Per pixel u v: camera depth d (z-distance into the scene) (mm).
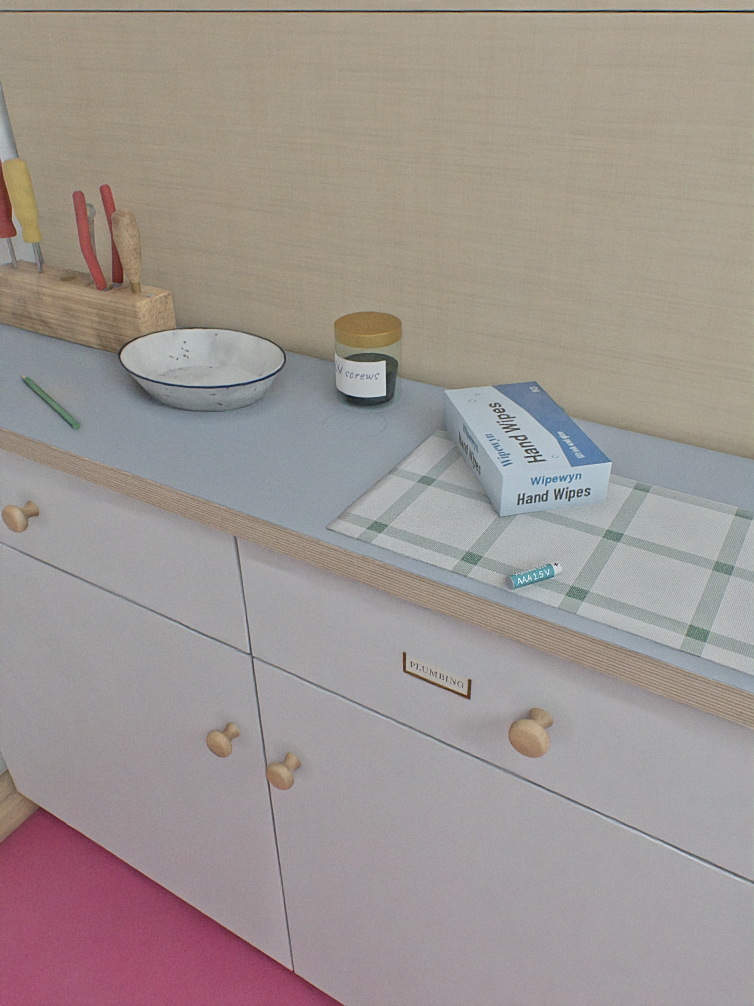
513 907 771
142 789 1105
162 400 848
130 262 917
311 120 827
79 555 886
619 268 735
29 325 1041
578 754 624
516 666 614
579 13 655
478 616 593
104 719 1060
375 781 792
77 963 1227
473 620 598
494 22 692
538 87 698
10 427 818
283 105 836
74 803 1274
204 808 1029
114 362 958
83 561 888
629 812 625
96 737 1102
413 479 719
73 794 1256
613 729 593
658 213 696
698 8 612
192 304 1043
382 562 620
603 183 708
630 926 692
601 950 730
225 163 909
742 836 577
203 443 784
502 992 858
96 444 785
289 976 1207
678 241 698
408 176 801
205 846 1085
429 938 885
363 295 897
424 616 641
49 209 1099
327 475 729
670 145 666
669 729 565
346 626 699
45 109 1015
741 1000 662
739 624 551
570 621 558
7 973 1216
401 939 920
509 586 584
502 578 597
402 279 861
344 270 894
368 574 634
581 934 734
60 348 998
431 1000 953
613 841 651
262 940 1137
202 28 843
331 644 723
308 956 1080
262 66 827
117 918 1286
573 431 707
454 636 634
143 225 1022
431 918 862
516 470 650
